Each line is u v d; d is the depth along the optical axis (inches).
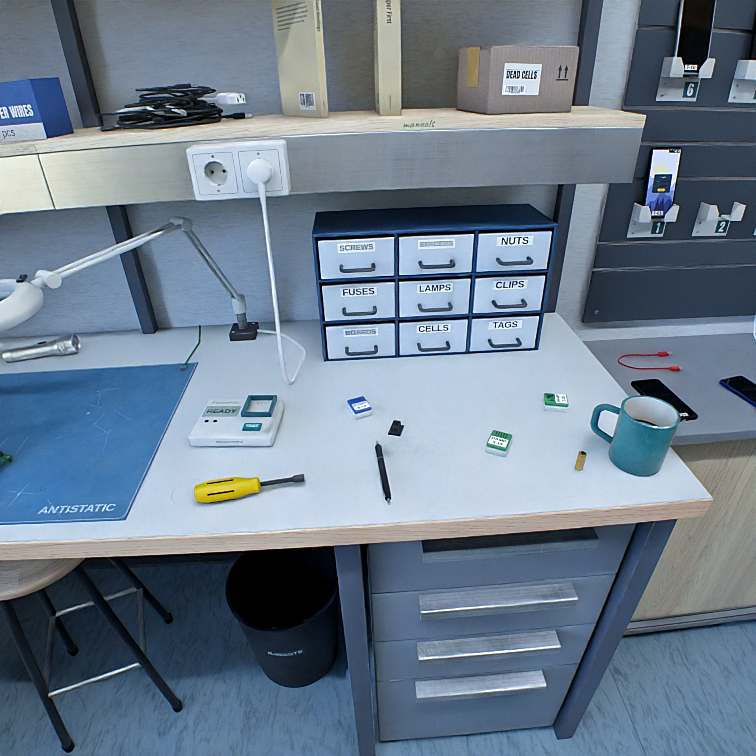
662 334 51.39
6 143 30.28
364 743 44.55
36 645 56.53
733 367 45.82
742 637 54.63
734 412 39.93
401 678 39.66
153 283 45.37
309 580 56.69
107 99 37.08
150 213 41.99
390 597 33.45
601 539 31.48
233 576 50.03
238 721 49.57
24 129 30.68
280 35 32.56
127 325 47.47
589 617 36.44
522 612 35.44
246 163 29.91
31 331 47.16
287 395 37.13
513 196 42.98
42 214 41.37
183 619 59.52
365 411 34.34
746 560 49.63
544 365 39.63
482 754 46.38
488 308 39.28
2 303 25.73
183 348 43.95
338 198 42.30
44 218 41.56
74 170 30.84
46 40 34.62
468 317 39.92
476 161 32.06
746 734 46.06
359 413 34.18
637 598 34.14
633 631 53.39
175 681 53.11
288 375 39.53
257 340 44.77
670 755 45.16
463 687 39.51
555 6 35.43
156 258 44.14
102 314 46.70
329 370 39.98
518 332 40.59
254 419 33.00
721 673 51.40
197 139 30.39
